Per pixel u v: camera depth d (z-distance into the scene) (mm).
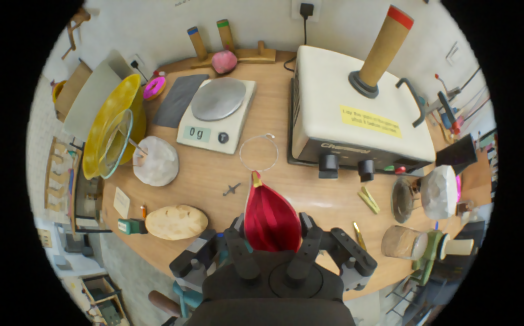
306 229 112
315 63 178
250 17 264
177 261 60
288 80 320
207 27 292
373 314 173
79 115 165
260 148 263
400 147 127
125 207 235
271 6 222
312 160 215
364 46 262
